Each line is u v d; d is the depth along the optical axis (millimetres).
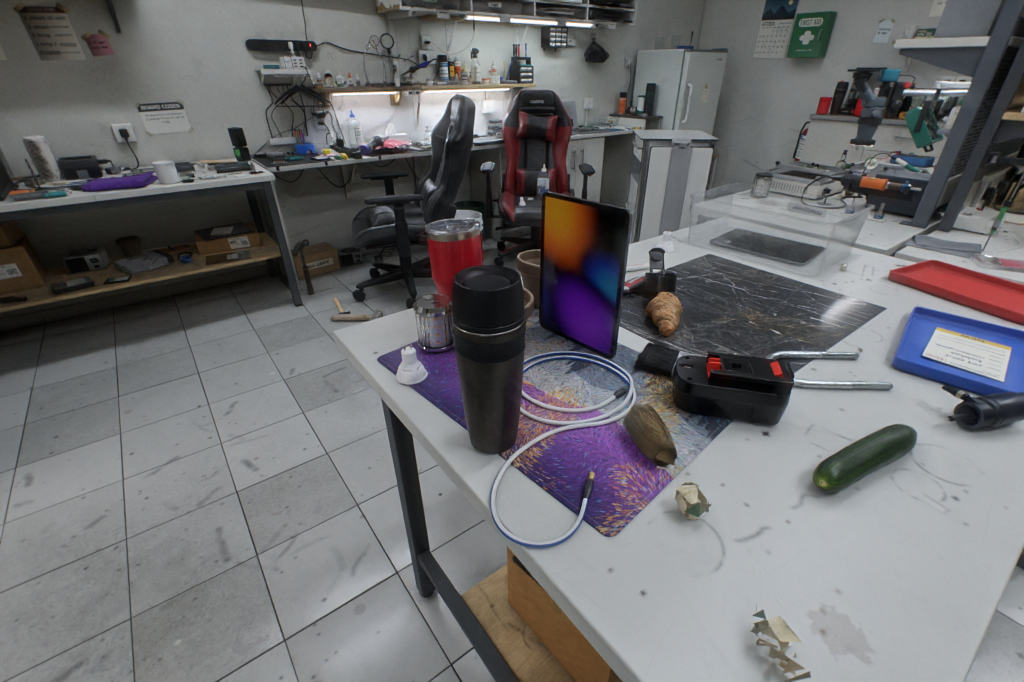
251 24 2648
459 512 1507
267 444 1778
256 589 1284
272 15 2688
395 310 2756
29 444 1776
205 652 1146
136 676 1101
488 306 486
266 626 1200
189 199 2798
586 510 525
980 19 1323
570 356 792
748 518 518
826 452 607
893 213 1676
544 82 3943
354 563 1352
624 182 4579
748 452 607
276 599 1260
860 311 957
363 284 2826
